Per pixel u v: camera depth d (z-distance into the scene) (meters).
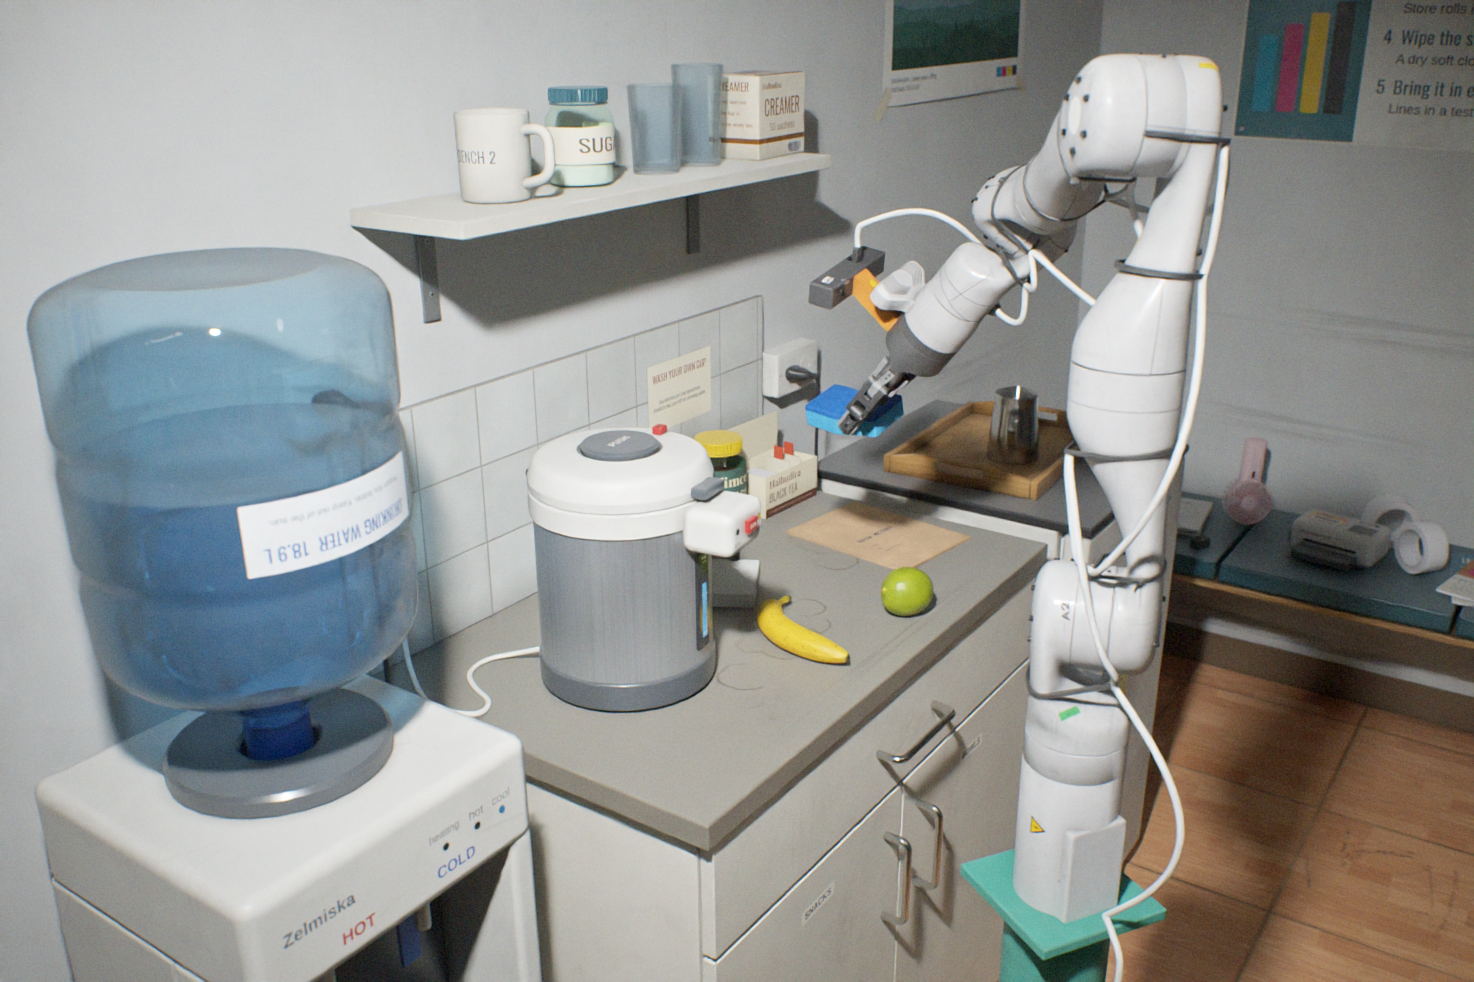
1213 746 2.941
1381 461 2.927
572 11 1.582
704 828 1.235
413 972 1.300
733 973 1.346
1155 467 1.054
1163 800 2.744
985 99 2.569
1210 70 0.978
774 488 1.962
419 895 1.120
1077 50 2.906
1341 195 2.814
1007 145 2.696
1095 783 1.149
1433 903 2.417
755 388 2.064
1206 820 2.675
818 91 2.068
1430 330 2.791
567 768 1.328
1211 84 0.972
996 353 2.859
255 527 0.954
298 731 1.137
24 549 1.151
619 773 1.318
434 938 1.316
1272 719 3.049
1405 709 3.048
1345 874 2.503
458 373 1.546
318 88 1.308
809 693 1.468
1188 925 2.370
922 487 2.069
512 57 1.517
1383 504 2.809
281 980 1.008
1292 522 2.982
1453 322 2.760
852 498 2.130
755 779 1.306
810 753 1.378
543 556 1.409
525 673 1.516
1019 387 2.178
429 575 1.555
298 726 1.136
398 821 1.085
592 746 1.366
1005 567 1.790
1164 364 1.027
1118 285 1.042
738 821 1.279
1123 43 2.982
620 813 1.299
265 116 1.265
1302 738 2.969
